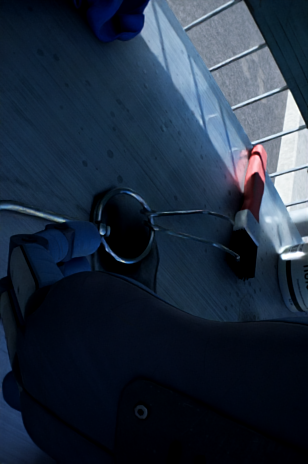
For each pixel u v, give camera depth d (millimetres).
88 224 152
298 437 52
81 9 282
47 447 85
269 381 58
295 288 468
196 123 390
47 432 83
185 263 326
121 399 65
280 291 482
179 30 407
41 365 79
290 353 59
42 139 231
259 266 444
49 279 93
